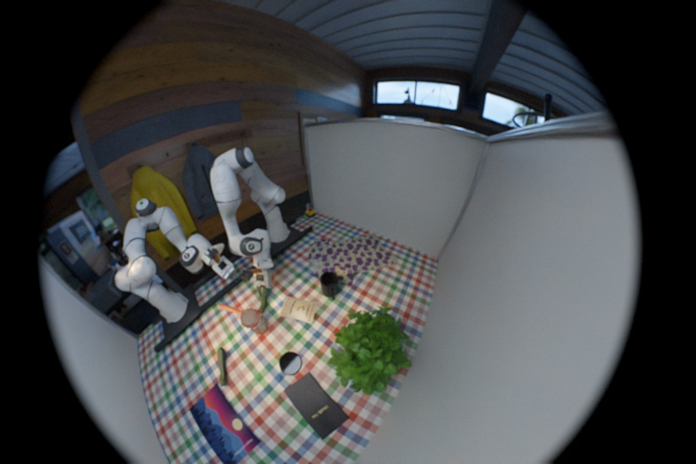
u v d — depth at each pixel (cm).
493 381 9.5
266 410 29.4
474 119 141.8
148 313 64.3
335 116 191.5
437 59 96.3
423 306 63.7
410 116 207.5
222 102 73.4
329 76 139.9
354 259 89.3
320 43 93.2
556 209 7.9
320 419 28.9
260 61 70.3
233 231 56.8
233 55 49.1
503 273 19.7
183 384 26.0
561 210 6.9
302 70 108.2
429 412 16.5
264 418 26.9
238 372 38.2
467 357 18.7
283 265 85.2
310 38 80.5
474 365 15.5
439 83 141.1
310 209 126.4
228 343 46.6
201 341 43.7
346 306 65.7
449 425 10.0
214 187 40.4
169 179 68.4
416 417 18.4
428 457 7.0
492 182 33.9
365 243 101.4
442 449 6.8
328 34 79.9
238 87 74.7
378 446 18.1
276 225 90.4
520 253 15.9
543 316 7.1
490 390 8.9
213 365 37.4
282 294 69.6
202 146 75.6
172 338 37.4
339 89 167.6
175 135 57.1
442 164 58.8
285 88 110.3
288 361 44.9
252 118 105.1
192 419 16.8
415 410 20.8
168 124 47.0
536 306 8.9
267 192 72.0
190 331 45.6
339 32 75.6
